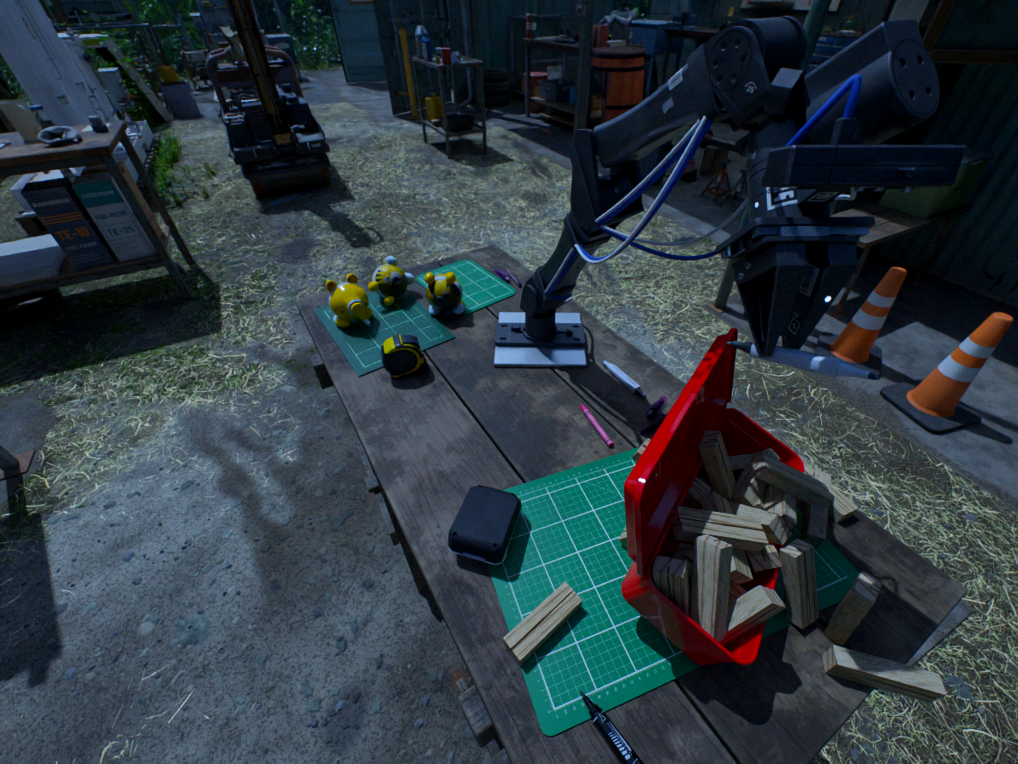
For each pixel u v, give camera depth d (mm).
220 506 1611
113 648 1269
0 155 2023
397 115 6368
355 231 3395
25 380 2156
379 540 1501
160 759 1084
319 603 1351
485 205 3743
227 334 2413
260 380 2125
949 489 1608
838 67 334
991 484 1614
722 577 449
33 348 2340
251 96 3710
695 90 424
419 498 676
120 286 2827
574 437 761
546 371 891
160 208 2783
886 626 532
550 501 666
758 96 378
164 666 1233
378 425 790
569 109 5434
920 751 1069
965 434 1790
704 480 622
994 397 1942
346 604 1347
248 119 3510
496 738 1102
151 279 2889
